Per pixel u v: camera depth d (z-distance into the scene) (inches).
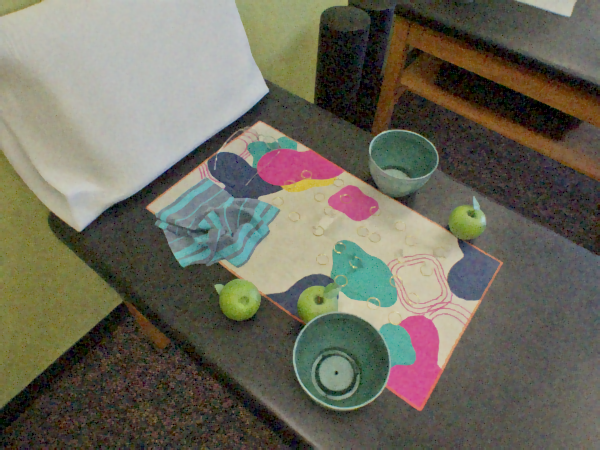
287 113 47.65
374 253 36.98
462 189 41.95
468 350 32.13
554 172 85.40
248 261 36.05
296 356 27.77
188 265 35.40
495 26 60.83
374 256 36.80
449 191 41.66
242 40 42.85
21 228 41.14
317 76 54.27
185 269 35.42
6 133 33.69
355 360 31.10
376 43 53.97
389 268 36.14
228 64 41.96
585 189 82.95
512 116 73.34
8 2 30.16
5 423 54.11
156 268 35.40
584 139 72.29
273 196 40.36
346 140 45.40
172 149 40.22
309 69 69.25
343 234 38.06
